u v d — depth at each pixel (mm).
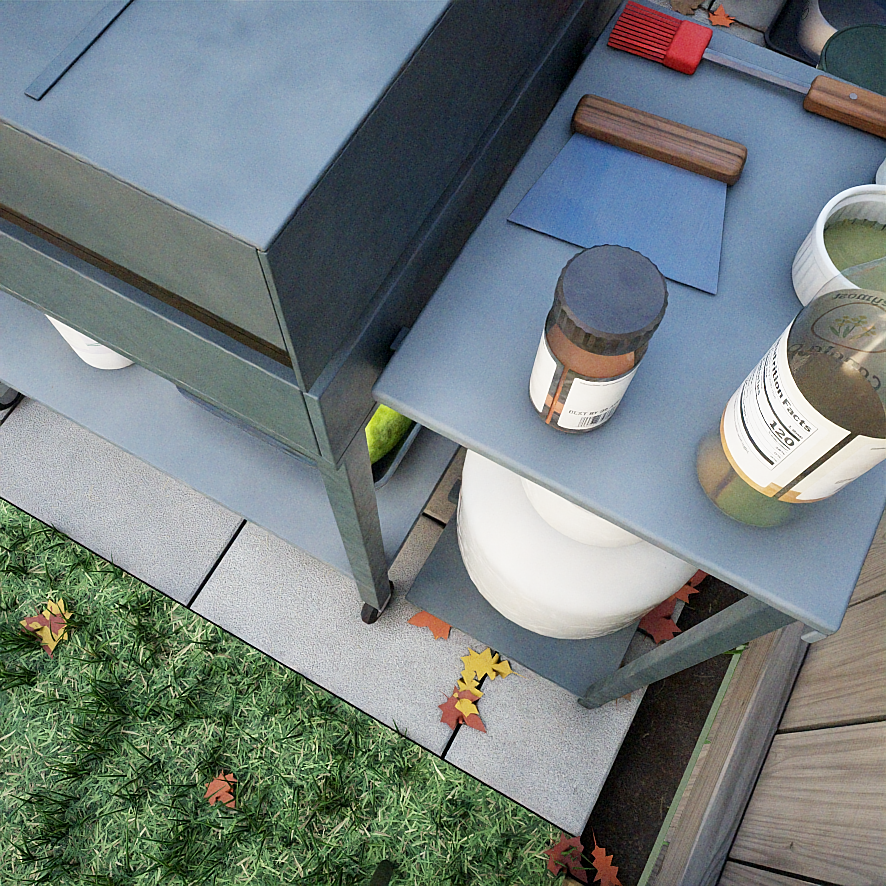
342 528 866
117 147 356
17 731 1229
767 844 828
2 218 539
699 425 538
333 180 366
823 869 701
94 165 353
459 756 1222
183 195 347
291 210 346
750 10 1758
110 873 1164
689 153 590
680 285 575
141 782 1206
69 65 370
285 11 385
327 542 1105
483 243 585
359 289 461
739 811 920
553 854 1174
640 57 648
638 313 421
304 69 372
